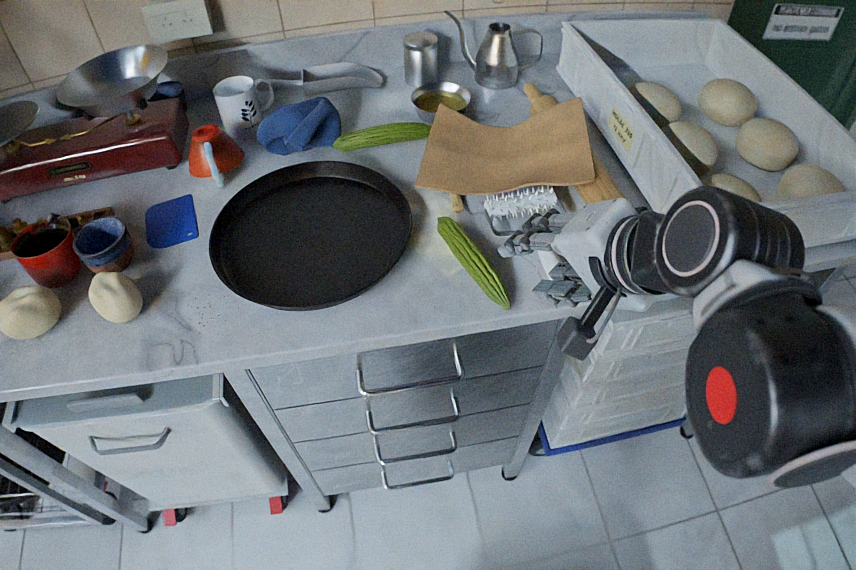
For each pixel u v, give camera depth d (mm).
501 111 1041
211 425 946
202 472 1140
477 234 831
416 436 1094
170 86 1062
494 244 817
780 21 1396
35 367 703
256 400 866
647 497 1410
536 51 1179
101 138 904
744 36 1431
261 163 965
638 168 878
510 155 933
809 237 772
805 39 1456
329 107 972
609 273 398
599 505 1409
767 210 296
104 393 1106
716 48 1091
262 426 946
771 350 220
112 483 1482
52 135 926
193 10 968
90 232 795
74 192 947
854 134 1732
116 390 1112
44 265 732
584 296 483
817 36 1449
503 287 731
